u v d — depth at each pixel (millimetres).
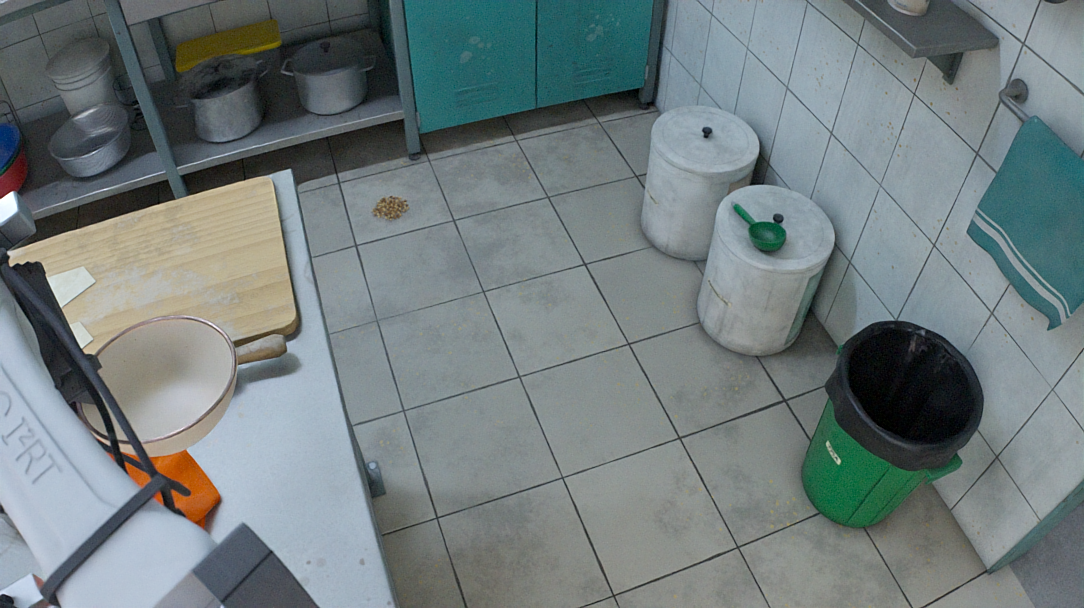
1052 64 1126
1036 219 1170
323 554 749
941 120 1432
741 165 1973
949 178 1457
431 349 1999
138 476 794
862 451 1458
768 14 1893
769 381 1942
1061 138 1156
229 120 2179
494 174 2444
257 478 802
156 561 249
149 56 2430
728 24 2089
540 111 2664
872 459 1452
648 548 1657
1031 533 1431
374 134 2580
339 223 2299
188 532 258
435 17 2131
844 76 1685
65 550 243
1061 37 1088
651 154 2081
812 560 1632
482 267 2185
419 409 1882
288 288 952
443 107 2371
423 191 2391
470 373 1952
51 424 268
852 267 1863
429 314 2074
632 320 2067
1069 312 1143
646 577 1614
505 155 2506
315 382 884
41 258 989
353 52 2266
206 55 2335
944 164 1460
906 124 1535
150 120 2021
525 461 1794
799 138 1930
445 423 1857
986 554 1594
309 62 2225
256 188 1075
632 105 2694
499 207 2345
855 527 1675
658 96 2650
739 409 1888
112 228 1026
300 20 2565
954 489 1669
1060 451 1323
